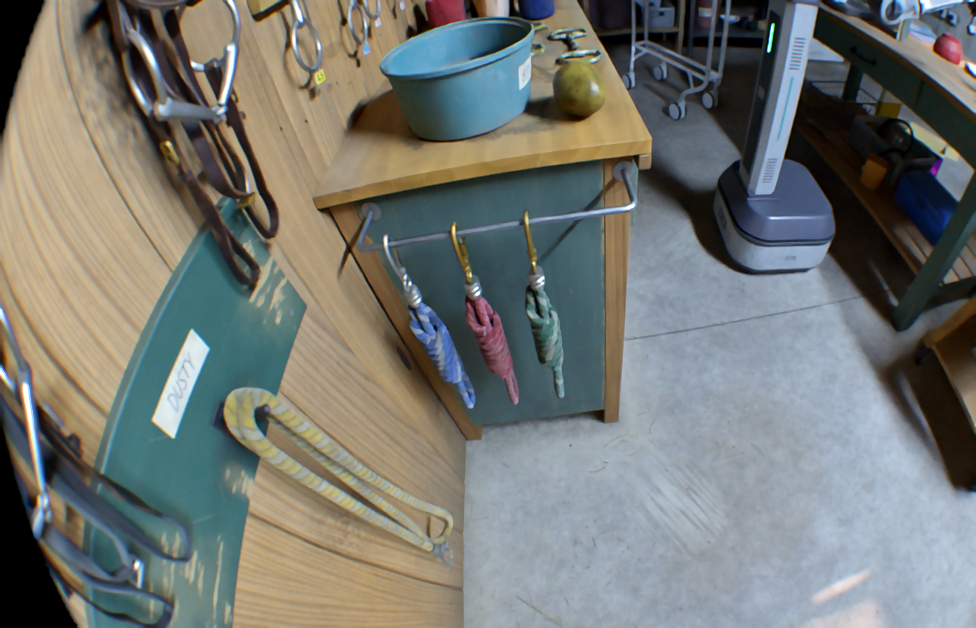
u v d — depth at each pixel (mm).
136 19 139
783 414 1090
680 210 1729
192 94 241
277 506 343
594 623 803
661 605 813
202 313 269
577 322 784
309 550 375
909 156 1436
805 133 1672
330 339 518
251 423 256
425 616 629
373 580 495
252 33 355
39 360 94
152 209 229
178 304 241
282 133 432
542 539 947
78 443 98
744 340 1274
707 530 916
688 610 796
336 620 380
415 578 638
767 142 1181
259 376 338
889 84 1057
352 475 421
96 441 141
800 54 965
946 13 1956
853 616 689
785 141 1170
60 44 84
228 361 296
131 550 134
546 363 685
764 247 1314
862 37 1099
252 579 271
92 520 91
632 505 984
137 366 188
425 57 610
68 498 75
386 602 512
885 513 837
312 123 505
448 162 505
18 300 74
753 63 2871
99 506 111
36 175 90
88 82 134
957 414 954
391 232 583
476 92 490
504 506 1010
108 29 142
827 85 2594
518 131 540
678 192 1814
